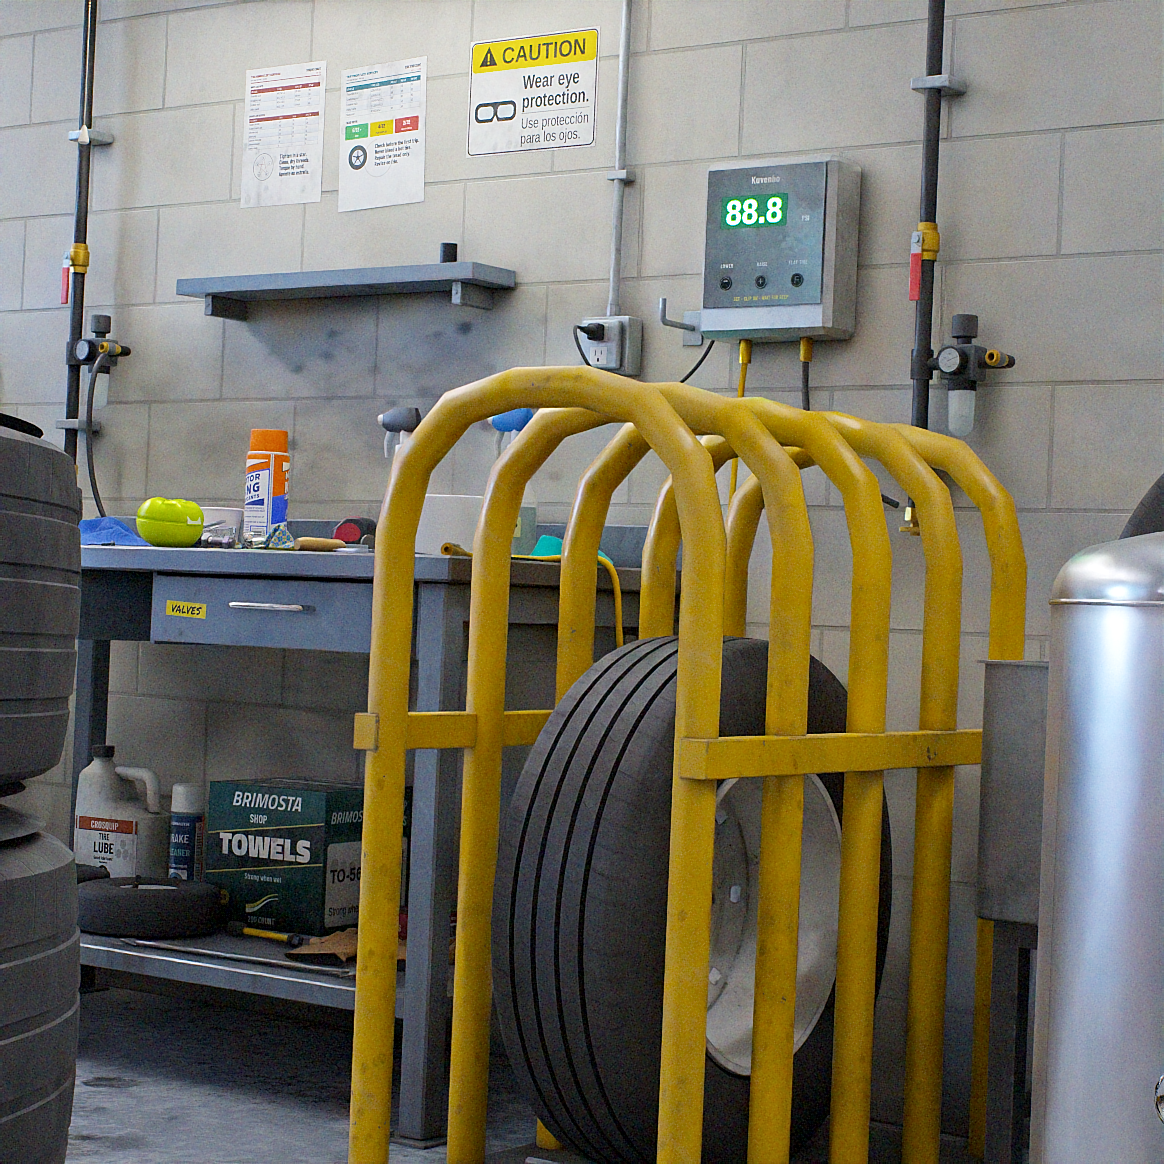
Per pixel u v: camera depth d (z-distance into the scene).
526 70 4.574
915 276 3.987
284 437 4.741
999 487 3.842
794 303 4.099
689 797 3.091
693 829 3.090
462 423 3.348
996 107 4.011
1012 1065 3.403
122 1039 4.530
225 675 4.966
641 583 3.951
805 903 3.760
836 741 3.337
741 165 4.179
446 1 4.694
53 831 5.241
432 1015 3.761
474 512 4.092
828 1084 3.687
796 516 3.281
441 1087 3.784
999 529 3.820
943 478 4.043
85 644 5.061
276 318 4.920
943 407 4.048
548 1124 3.453
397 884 3.402
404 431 4.533
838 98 4.185
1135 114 3.870
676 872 3.097
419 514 3.409
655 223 4.395
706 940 3.099
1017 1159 3.419
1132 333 3.860
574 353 4.488
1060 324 3.932
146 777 4.845
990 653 3.828
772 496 3.291
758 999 3.277
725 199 4.185
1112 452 3.873
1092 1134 2.299
